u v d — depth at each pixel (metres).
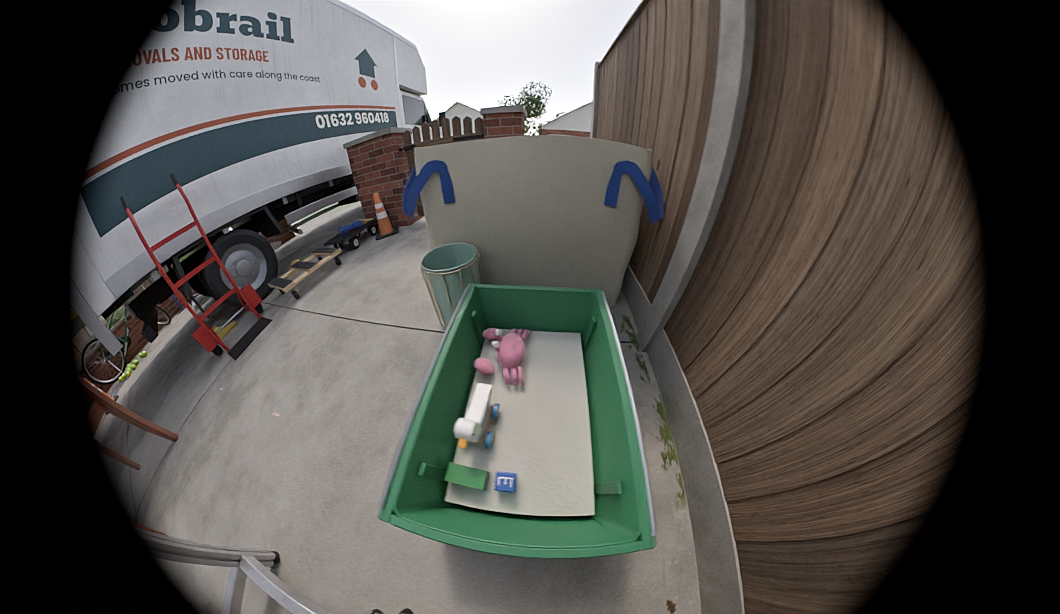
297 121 0.910
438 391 0.369
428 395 0.340
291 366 0.608
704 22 0.190
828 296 0.133
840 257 0.110
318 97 0.997
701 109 0.353
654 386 0.634
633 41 0.562
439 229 0.766
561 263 0.809
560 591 0.196
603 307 0.538
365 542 0.230
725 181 0.338
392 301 1.012
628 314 0.938
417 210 2.063
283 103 0.700
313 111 1.021
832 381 0.108
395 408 0.565
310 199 1.676
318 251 1.321
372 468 0.397
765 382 0.236
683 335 0.542
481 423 0.366
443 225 0.753
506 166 0.600
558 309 0.635
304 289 1.111
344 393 0.572
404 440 0.263
